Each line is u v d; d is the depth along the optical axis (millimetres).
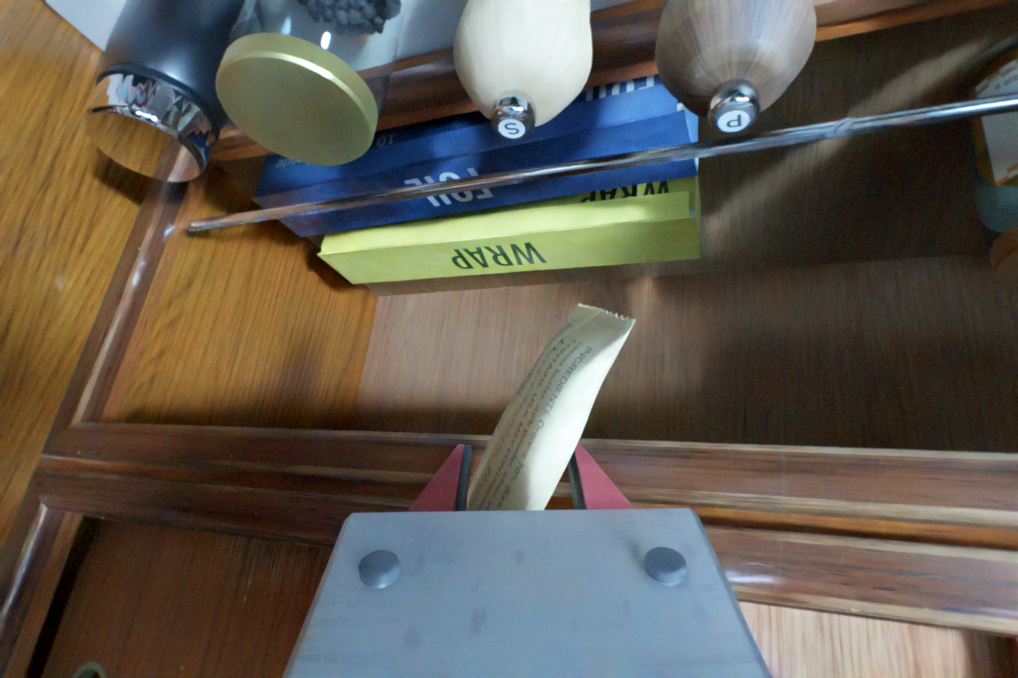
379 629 79
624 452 216
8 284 350
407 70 349
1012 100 239
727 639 76
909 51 317
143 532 344
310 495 261
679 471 206
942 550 172
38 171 366
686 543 93
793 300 518
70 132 384
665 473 208
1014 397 433
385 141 401
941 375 455
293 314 569
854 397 472
